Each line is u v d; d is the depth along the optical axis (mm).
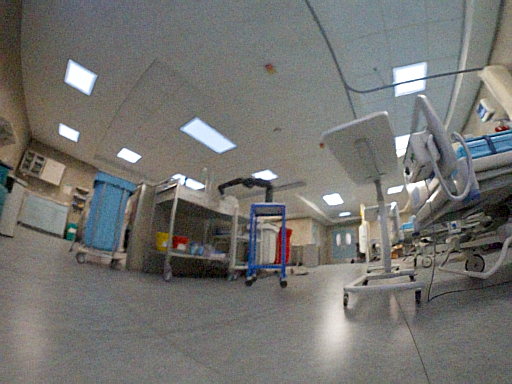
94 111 2400
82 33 1084
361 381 192
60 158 3421
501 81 707
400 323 408
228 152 4162
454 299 420
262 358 331
